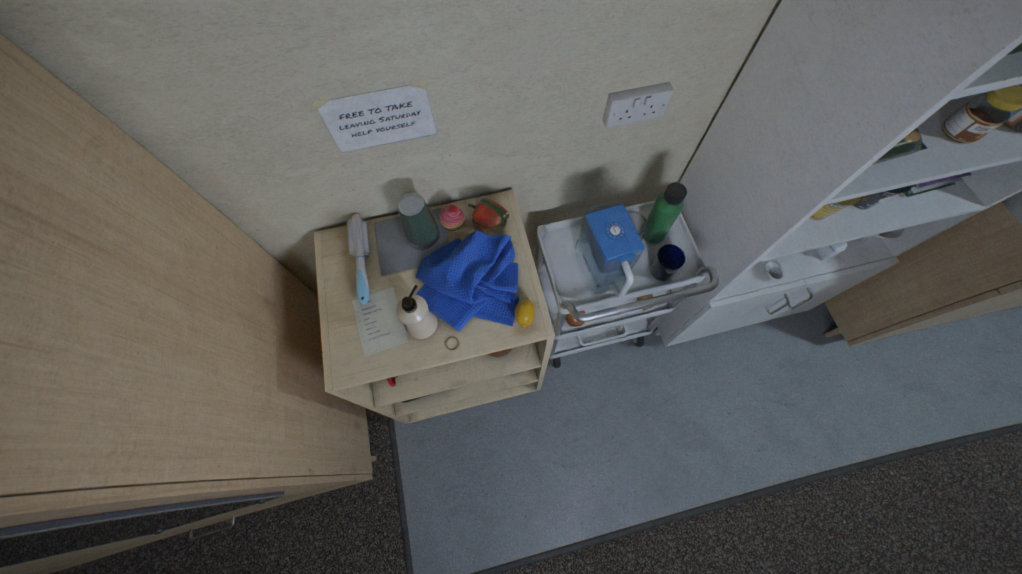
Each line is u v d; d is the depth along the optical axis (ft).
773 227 3.456
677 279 4.281
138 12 2.125
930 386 6.165
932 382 6.187
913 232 4.634
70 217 2.119
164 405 2.409
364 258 3.746
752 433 5.911
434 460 5.781
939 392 6.134
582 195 4.604
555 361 6.005
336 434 4.648
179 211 2.899
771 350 6.356
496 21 2.595
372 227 3.949
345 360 3.477
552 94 3.226
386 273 3.759
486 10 2.518
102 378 2.087
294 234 3.980
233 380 3.064
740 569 5.311
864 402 6.074
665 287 4.204
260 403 3.336
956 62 2.064
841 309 6.026
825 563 5.345
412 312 3.149
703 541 5.421
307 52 2.482
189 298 2.800
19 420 1.731
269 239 3.955
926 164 3.064
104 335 2.146
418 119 3.124
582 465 5.757
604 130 3.741
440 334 3.561
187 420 2.551
